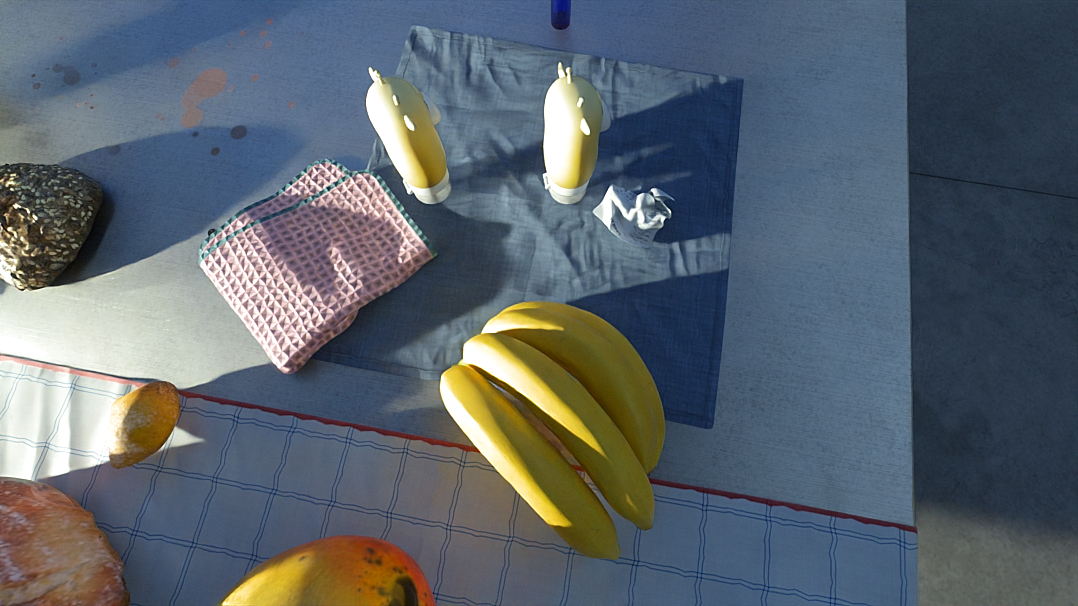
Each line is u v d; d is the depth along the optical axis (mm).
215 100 475
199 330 415
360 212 435
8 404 398
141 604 359
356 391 400
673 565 363
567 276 424
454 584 361
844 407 394
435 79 479
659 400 368
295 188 445
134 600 360
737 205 442
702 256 428
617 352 343
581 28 495
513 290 420
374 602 276
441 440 387
